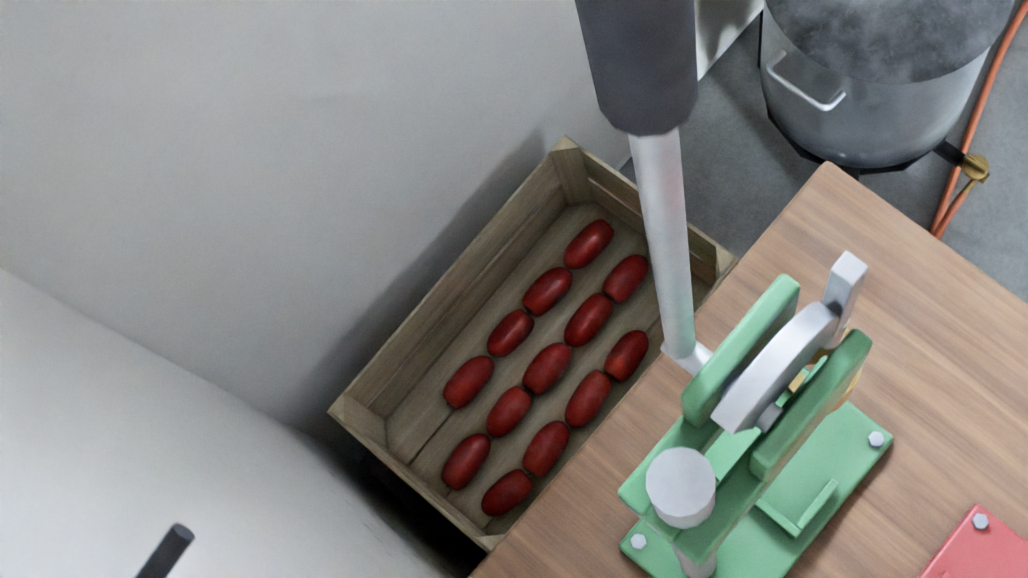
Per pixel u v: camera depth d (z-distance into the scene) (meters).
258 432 1.313
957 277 1.012
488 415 1.657
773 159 1.978
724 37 2.006
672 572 0.959
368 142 1.291
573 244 1.709
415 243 1.555
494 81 1.436
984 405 0.974
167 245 1.112
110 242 1.038
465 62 1.348
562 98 1.632
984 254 1.872
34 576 0.455
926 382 0.988
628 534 0.976
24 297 0.919
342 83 1.175
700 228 1.958
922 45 1.457
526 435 1.672
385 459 1.490
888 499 0.963
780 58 1.546
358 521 1.316
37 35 0.816
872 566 0.948
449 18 1.257
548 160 1.595
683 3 0.236
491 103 1.469
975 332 0.995
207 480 0.878
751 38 2.055
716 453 0.638
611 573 0.978
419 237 1.553
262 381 1.456
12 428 0.600
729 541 0.960
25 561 0.461
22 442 0.594
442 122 1.398
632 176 2.006
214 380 1.355
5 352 0.723
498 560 0.996
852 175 1.748
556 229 1.763
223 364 1.348
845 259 0.482
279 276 1.323
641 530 0.974
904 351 0.999
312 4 1.053
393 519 1.591
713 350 1.025
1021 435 0.962
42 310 0.933
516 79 1.481
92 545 0.544
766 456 0.488
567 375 1.691
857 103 1.548
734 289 1.039
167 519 0.691
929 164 1.933
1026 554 0.920
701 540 0.527
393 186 1.404
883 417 0.984
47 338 0.859
